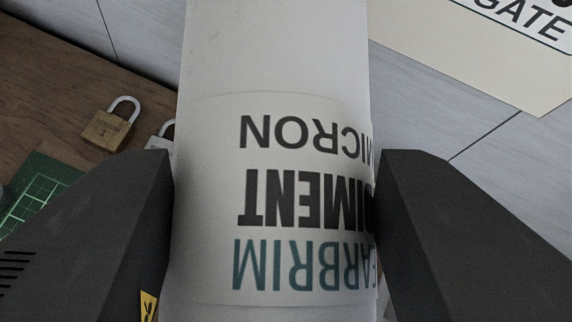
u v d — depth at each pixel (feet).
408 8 0.842
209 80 0.342
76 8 1.454
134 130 1.525
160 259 0.308
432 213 0.267
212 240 0.301
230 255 0.293
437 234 0.250
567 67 0.809
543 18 0.742
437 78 1.043
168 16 1.276
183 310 0.305
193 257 0.306
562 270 0.228
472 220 0.262
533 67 0.841
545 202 1.320
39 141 1.461
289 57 0.332
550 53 0.797
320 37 0.345
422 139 1.297
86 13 1.457
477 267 0.229
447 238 0.247
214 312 0.290
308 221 0.301
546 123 1.023
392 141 1.376
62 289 0.212
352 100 0.355
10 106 1.492
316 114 0.324
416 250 0.251
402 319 0.278
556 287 0.218
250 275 0.287
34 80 1.548
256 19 0.340
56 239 0.243
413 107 1.180
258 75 0.328
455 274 0.224
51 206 0.268
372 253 0.345
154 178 0.294
